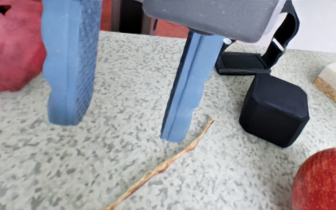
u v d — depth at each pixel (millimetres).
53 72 94
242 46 351
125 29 879
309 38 1496
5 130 156
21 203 126
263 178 178
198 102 109
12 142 151
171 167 166
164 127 116
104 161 157
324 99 291
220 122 213
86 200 136
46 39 86
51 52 90
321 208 117
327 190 120
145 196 146
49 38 86
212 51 95
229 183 167
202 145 188
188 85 103
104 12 1715
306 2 1451
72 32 87
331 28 1396
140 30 877
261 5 53
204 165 174
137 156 166
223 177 170
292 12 232
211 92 244
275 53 293
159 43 296
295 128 193
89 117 181
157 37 307
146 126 188
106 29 1535
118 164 157
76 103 105
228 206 154
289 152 206
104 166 154
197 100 108
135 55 262
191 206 148
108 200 138
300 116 192
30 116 169
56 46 88
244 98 251
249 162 186
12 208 124
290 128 194
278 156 199
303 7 1470
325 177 125
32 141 155
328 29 1409
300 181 137
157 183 154
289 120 191
